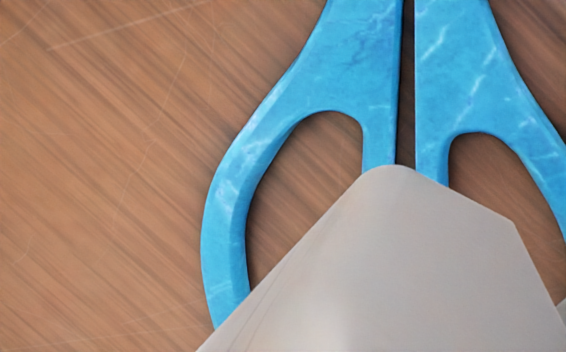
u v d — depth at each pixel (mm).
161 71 214
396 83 200
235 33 207
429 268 126
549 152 197
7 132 228
